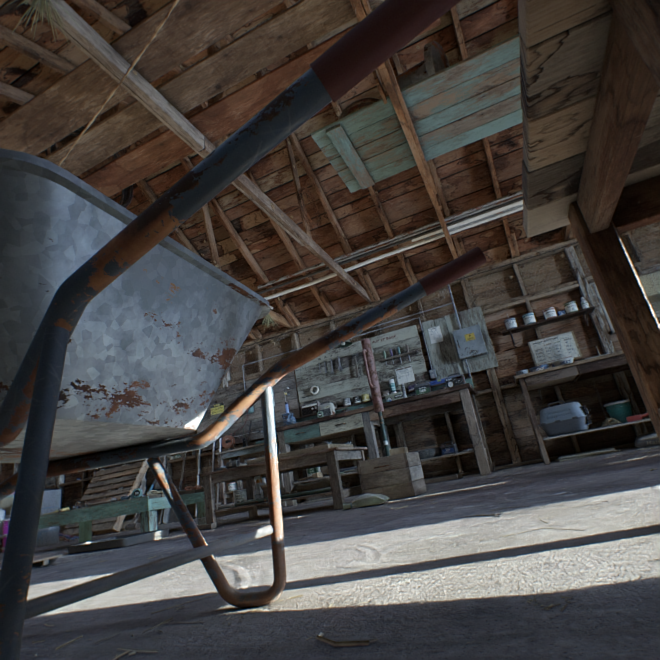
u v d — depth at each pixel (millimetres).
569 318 4634
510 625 495
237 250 5425
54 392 426
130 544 2781
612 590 544
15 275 499
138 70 2268
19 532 373
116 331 615
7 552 367
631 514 996
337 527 1845
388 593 714
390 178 4671
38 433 405
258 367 6119
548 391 4624
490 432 4756
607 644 407
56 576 1755
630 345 907
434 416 5049
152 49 2176
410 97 2744
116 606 974
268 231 5215
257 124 371
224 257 5509
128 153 2782
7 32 3063
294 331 6019
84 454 869
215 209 4948
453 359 5019
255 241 5322
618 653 386
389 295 5652
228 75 2386
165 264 680
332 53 348
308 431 4885
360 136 2998
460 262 812
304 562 1140
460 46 3733
